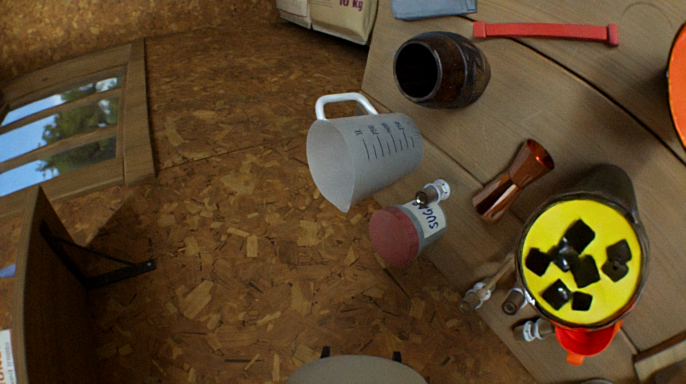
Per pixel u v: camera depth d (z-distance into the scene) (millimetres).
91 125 13063
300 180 594
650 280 158
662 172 145
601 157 207
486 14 278
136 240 421
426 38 253
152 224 452
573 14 189
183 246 433
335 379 104
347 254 473
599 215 117
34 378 116
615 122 185
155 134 645
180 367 291
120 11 1110
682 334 102
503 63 283
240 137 677
